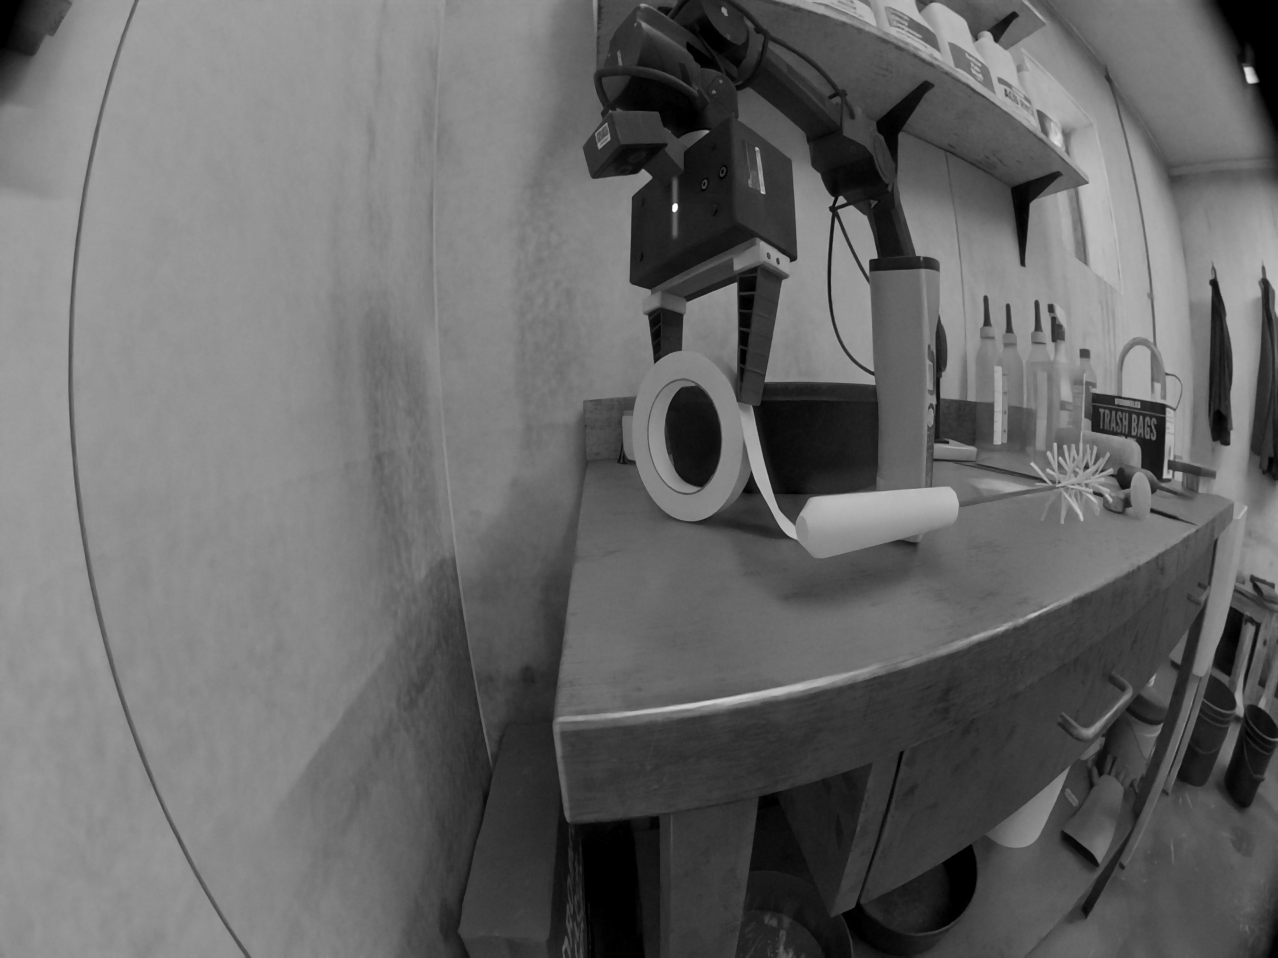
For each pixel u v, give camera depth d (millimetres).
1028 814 491
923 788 172
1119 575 129
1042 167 473
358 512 407
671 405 329
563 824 579
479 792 721
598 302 659
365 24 297
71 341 74
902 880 188
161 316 139
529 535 728
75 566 85
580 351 674
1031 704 171
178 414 164
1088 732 153
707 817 164
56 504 73
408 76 440
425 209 572
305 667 294
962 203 631
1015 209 624
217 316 191
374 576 435
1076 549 170
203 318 177
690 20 232
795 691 120
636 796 123
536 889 415
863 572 191
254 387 240
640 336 674
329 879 267
